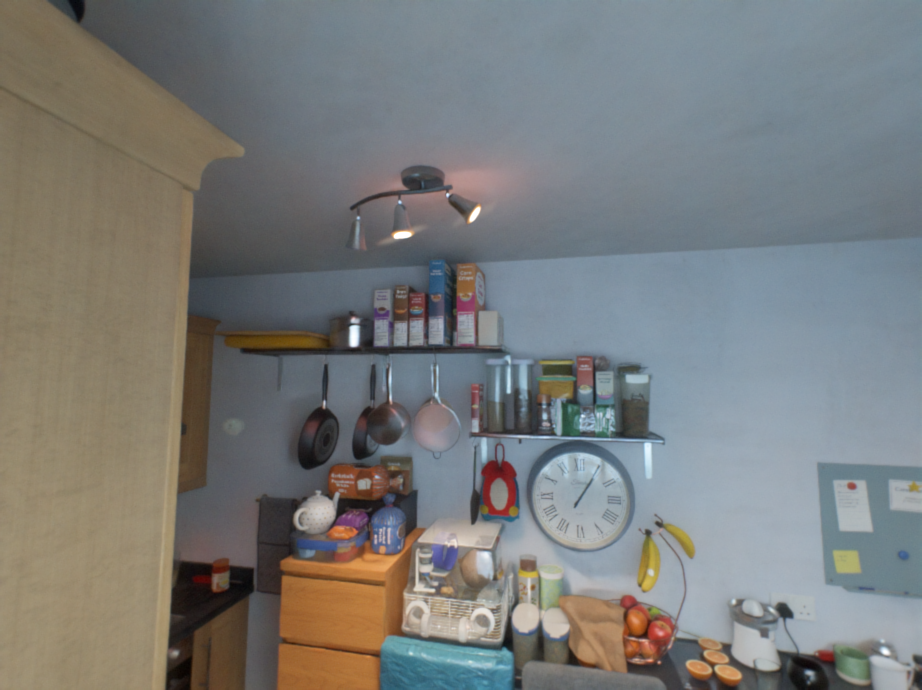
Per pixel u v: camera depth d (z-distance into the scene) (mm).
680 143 1063
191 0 678
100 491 477
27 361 414
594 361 1952
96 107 471
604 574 1874
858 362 1737
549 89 871
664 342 1896
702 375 1853
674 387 1873
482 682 1406
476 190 1322
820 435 1745
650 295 1923
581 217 1529
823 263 1791
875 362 1725
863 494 1692
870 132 1018
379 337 1920
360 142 1065
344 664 1573
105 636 481
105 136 481
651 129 1005
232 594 2108
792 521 1742
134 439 514
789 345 1793
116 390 495
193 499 2338
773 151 1099
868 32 733
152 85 495
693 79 842
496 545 1834
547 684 1383
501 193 1341
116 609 493
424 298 1891
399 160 1148
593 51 773
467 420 2054
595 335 1960
